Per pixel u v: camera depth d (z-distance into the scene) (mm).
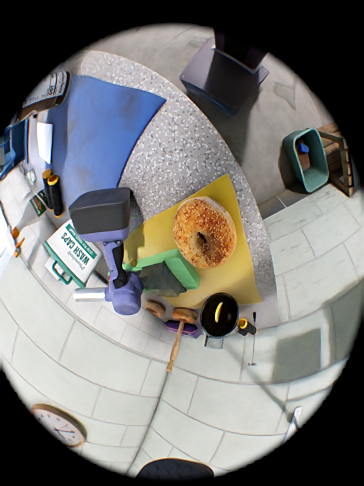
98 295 252
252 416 138
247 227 144
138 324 556
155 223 192
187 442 159
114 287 216
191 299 337
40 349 178
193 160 114
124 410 296
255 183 751
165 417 328
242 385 274
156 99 72
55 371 186
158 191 154
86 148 124
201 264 167
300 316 255
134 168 139
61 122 80
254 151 593
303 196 452
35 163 148
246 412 169
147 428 287
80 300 238
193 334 487
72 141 113
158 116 87
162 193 154
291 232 474
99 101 69
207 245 163
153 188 153
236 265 195
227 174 110
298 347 194
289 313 309
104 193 136
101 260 378
